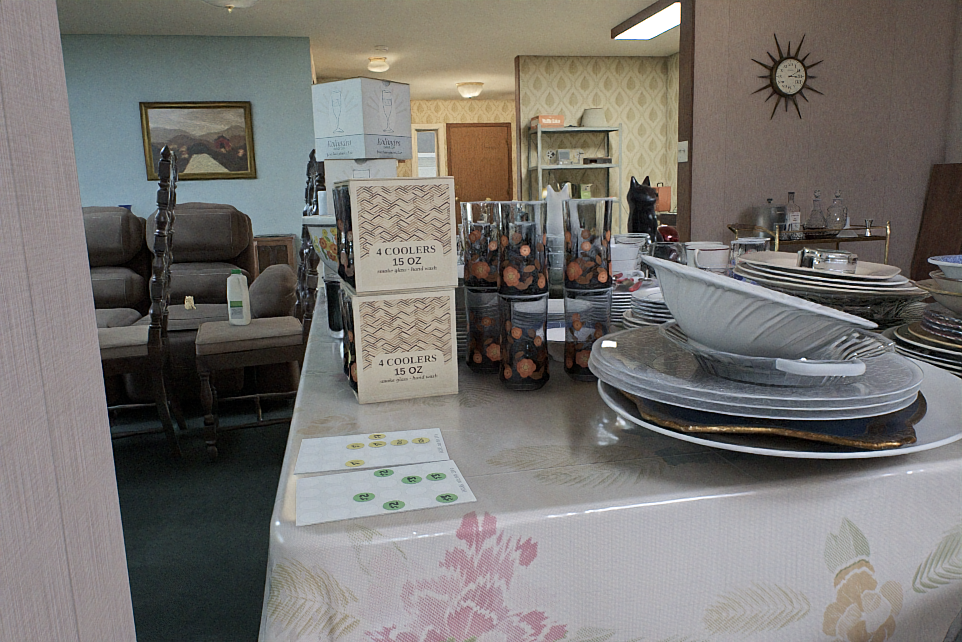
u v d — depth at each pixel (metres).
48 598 0.356
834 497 0.646
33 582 0.341
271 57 6.305
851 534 0.650
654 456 0.707
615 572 0.613
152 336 2.777
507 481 0.657
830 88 4.118
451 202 0.906
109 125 6.136
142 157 6.228
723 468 0.672
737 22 3.941
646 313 1.090
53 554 0.366
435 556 0.576
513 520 0.589
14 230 0.345
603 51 7.432
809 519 0.642
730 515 0.627
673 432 0.625
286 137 6.439
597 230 7.784
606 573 0.612
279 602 0.570
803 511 0.641
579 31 6.459
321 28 6.044
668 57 7.793
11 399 0.331
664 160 8.013
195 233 3.840
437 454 0.727
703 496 0.622
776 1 3.966
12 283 0.340
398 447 0.750
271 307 3.378
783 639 0.650
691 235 4.094
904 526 0.662
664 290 0.753
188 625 1.743
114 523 0.460
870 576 0.657
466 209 11.186
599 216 7.967
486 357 1.153
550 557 0.600
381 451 0.740
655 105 7.887
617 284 1.454
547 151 7.501
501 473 0.676
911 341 0.909
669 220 4.460
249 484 2.595
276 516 0.602
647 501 0.613
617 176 7.933
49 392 0.374
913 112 4.251
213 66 6.223
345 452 0.740
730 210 4.117
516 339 1.287
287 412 3.454
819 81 4.097
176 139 6.248
